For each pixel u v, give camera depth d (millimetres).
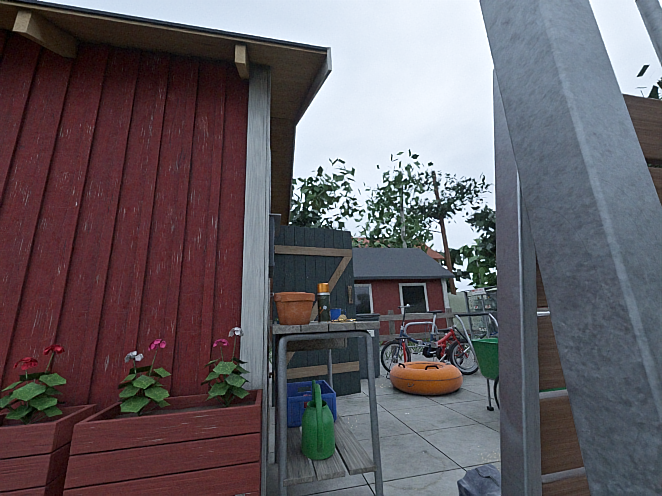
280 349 1126
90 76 1438
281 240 3393
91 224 1270
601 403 197
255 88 1592
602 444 196
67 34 1385
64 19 1245
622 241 192
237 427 951
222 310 1294
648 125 388
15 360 1096
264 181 1464
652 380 171
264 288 1337
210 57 1580
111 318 1196
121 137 1380
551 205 234
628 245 193
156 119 1439
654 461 170
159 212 1343
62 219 1251
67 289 1189
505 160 337
